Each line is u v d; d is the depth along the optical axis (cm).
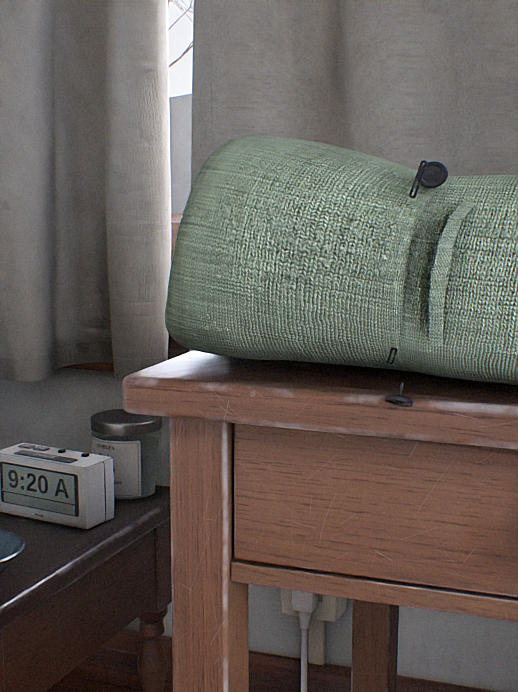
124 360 122.6
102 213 131.6
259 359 62.5
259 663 139.9
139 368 122.5
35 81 117.3
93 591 115.6
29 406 147.4
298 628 138.1
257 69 117.1
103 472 116.8
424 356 54.8
